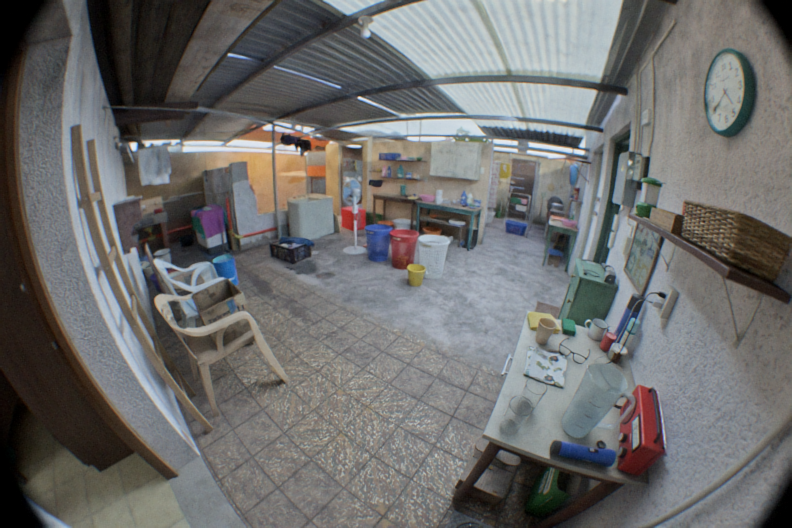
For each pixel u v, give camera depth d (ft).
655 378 1.765
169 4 1.462
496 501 2.623
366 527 2.415
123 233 3.847
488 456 2.133
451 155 13.841
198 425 3.416
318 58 5.926
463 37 4.274
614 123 5.352
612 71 3.662
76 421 1.265
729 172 0.926
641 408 1.436
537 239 18.099
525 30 3.457
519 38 3.806
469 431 4.170
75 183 1.218
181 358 4.951
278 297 8.557
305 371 5.465
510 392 2.374
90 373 1.361
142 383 2.086
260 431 3.742
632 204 3.733
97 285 1.641
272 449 3.448
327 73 6.998
